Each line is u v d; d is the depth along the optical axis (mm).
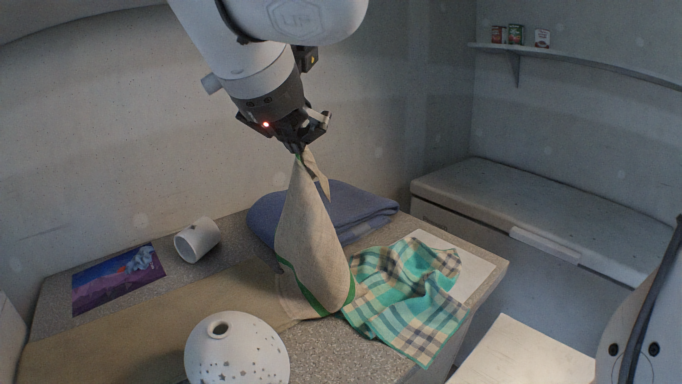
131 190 536
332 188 746
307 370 329
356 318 414
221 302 426
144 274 478
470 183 1056
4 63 223
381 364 339
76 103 390
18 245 336
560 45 956
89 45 368
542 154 1199
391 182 1153
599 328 586
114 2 332
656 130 698
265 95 242
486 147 1444
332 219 582
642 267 490
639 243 590
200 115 603
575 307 656
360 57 856
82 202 454
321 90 805
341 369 332
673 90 577
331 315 425
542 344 368
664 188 711
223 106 634
